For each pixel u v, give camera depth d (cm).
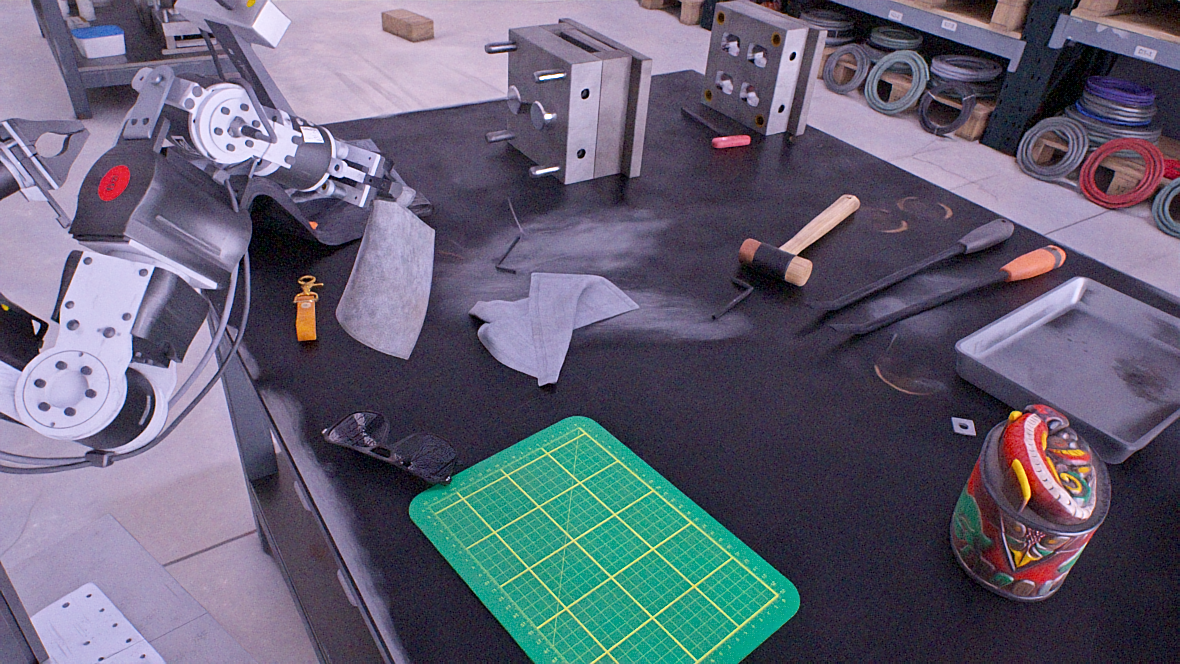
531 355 94.8
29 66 408.8
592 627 65.9
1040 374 98.8
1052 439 72.3
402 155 138.3
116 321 51.5
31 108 367.1
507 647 64.2
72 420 49.6
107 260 52.6
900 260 120.0
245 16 56.4
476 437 83.3
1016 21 383.4
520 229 120.0
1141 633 69.6
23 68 406.0
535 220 122.6
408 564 70.0
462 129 149.4
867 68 447.9
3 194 95.0
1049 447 71.8
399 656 62.9
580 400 89.2
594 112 129.0
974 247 121.7
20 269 262.9
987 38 394.5
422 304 85.6
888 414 90.8
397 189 66.1
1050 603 71.4
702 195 133.6
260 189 105.1
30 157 96.0
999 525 68.6
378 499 75.7
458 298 103.9
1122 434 90.7
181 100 55.9
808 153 151.2
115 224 52.5
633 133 132.7
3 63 409.4
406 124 149.5
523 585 68.7
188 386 59.2
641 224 123.8
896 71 448.8
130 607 113.2
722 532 74.9
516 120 141.1
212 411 215.0
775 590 70.0
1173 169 359.6
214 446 204.7
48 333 237.2
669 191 134.0
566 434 84.2
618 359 95.7
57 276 261.1
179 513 186.8
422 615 66.0
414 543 71.8
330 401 86.3
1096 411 93.7
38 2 421.9
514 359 93.7
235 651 108.9
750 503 78.4
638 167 136.8
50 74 402.2
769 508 78.1
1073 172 389.4
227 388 153.0
